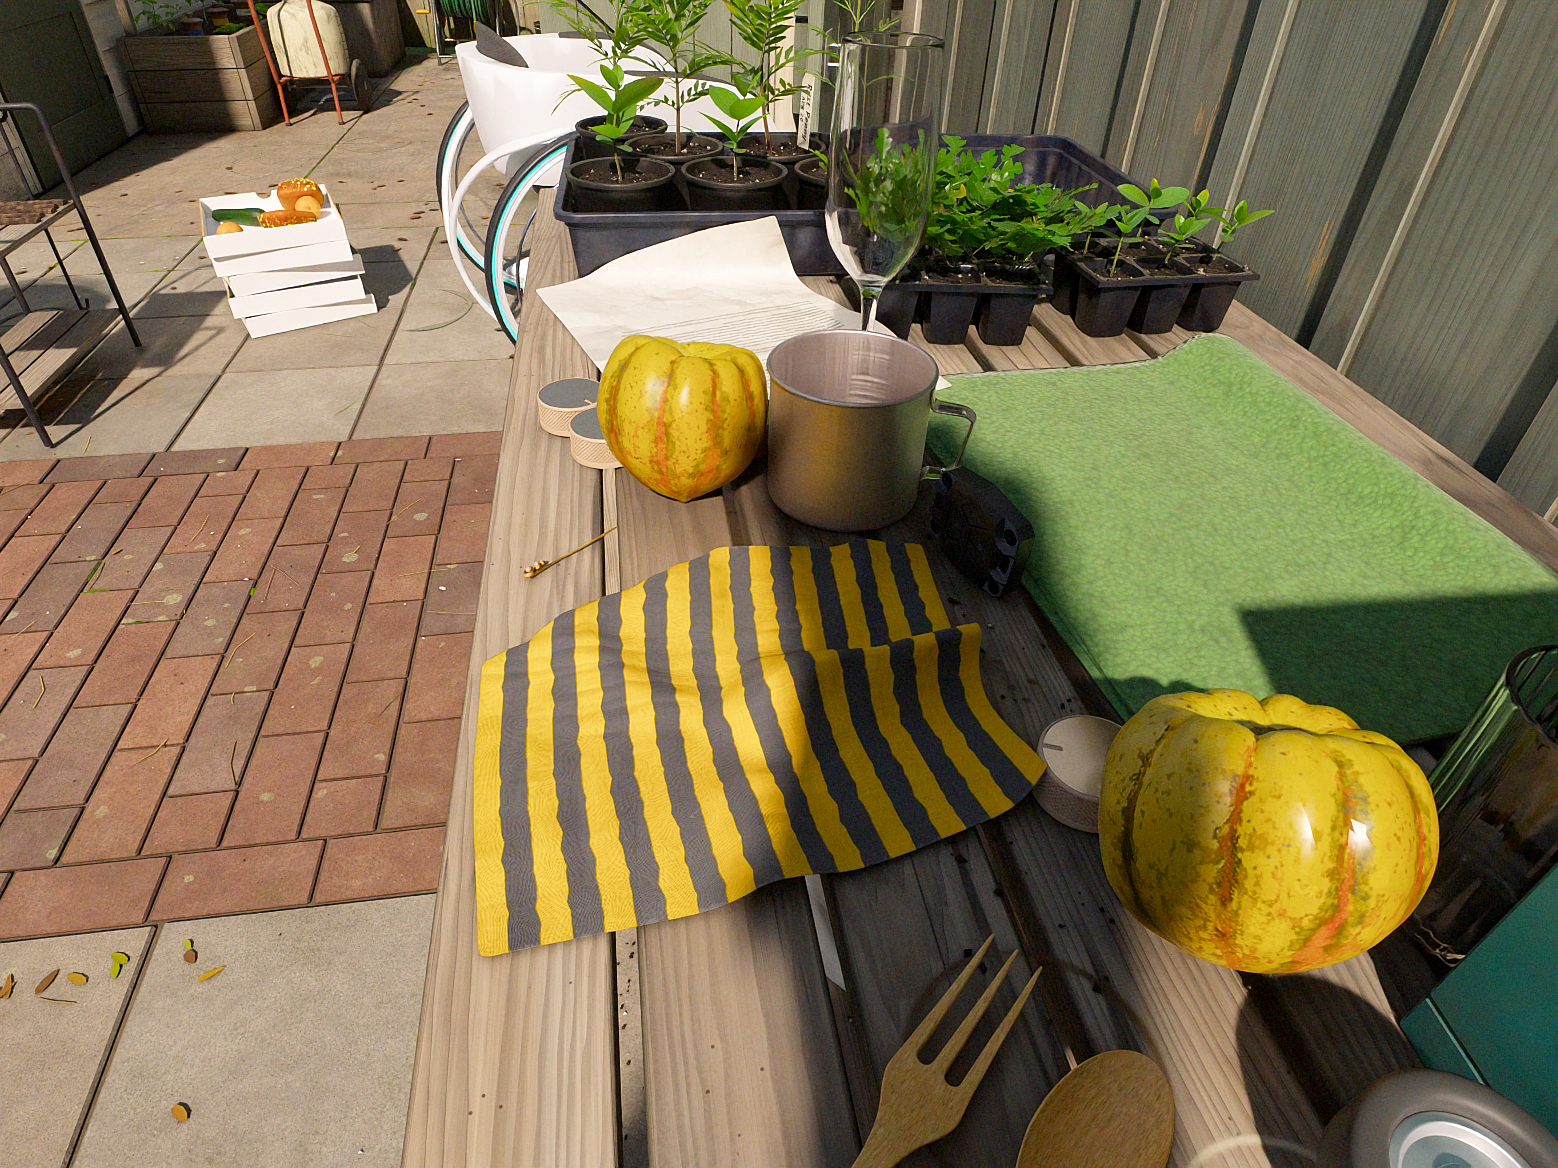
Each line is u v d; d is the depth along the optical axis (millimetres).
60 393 2212
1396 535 479
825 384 516
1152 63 912
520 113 1951
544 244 825
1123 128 967
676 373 435
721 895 307
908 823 334
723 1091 261
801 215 728
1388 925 242
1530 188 540
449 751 1369
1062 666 428
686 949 296
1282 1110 261
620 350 449
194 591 1645
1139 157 958
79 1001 1047
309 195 2600
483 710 371
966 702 382
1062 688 396
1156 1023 281
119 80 4136
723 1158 247
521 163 2036
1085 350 679
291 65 4395
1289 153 740
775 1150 249
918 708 377
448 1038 270
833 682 367
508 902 304
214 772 1321
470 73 1984
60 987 1059
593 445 512
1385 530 483
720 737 363
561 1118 254
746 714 361
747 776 343
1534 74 530
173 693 1441
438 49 5823
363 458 2019
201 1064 1000
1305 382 649
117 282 2800
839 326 687
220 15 4536
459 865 317
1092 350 679
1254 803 245
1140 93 930
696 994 284
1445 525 471
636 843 323
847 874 320
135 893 1163
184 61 4140
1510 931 239
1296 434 555
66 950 1096
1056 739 346
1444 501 485
